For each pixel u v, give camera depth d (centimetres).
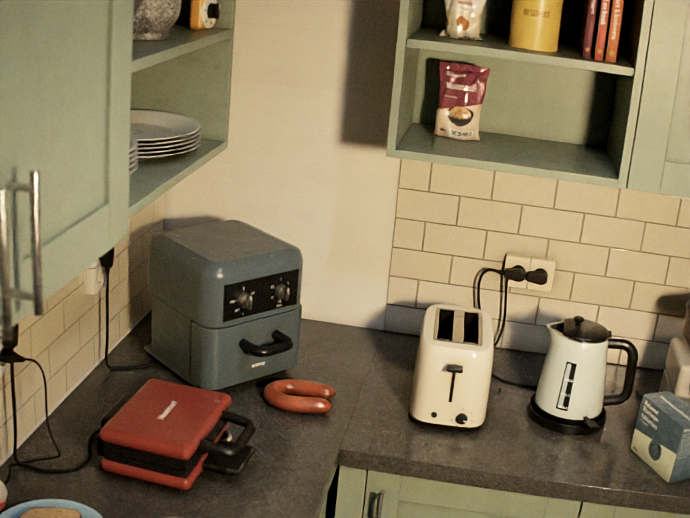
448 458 190.2
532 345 241.2
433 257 238.4
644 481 185.7
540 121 221.3
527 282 233.6
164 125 185.8
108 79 124.8
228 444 181.7
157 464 169.3
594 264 231.2
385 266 242.5
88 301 206.6
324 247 243.8
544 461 191.3
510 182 228.6
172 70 190.8
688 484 185.2
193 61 189.4
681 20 178.5
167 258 205.6
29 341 179.7
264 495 172.6
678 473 185.1
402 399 212.8
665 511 182.1
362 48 225.5
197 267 197.8
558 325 207.2
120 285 224.6
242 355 206.0
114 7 121.5
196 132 179.5
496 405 213.3
